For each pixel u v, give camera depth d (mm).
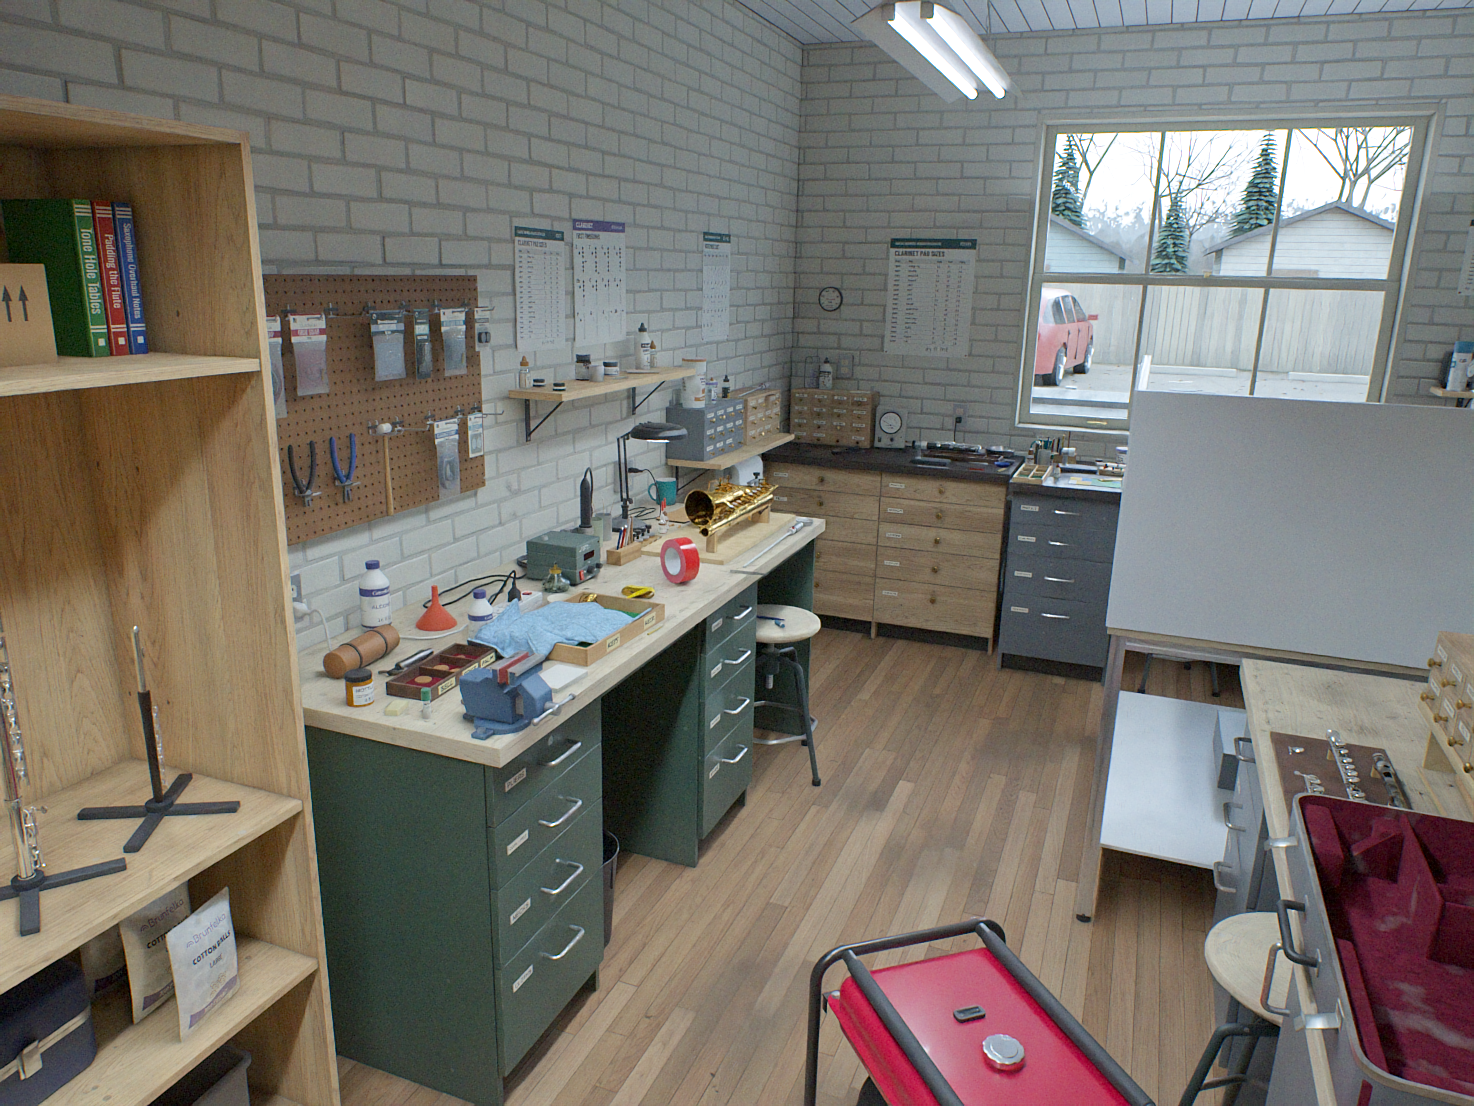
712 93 4208
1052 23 4576
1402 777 1929
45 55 1745
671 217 3999
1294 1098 1481
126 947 1753
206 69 2034
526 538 3318
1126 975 2710
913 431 5368
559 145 3221
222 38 2060
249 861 1978
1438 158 4288
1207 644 2622
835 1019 2528
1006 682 4652
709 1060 2388
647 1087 2305
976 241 5032
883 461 4941
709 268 4381
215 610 1850
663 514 3559
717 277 4470
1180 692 4580
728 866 3170
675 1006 2562
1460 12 4149
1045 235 5042
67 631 1878
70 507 1855
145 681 1759
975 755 3938
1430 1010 1291
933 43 2816
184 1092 2061
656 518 3774
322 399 2379
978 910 2975
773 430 4865
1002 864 3211
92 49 1819
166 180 1659
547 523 3423
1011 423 5176
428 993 2219
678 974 2678
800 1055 2409
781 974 2686
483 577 3021
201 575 1842
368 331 2491
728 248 4544
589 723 2359
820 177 5234
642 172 3741
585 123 3351
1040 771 3820
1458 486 2337
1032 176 4872
